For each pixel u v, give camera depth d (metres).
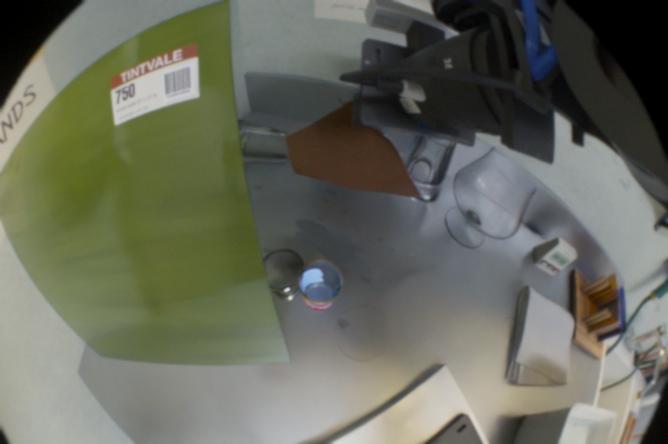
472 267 0.314
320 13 0.203
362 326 0.279
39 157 0.051
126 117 0.069
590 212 0.228
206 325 0.192
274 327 0.204
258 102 0.405
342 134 0.269
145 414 0.216
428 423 0.221
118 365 0.236
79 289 0.138
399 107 0.138
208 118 0.085
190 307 0.172
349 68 0.291
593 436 0.126
